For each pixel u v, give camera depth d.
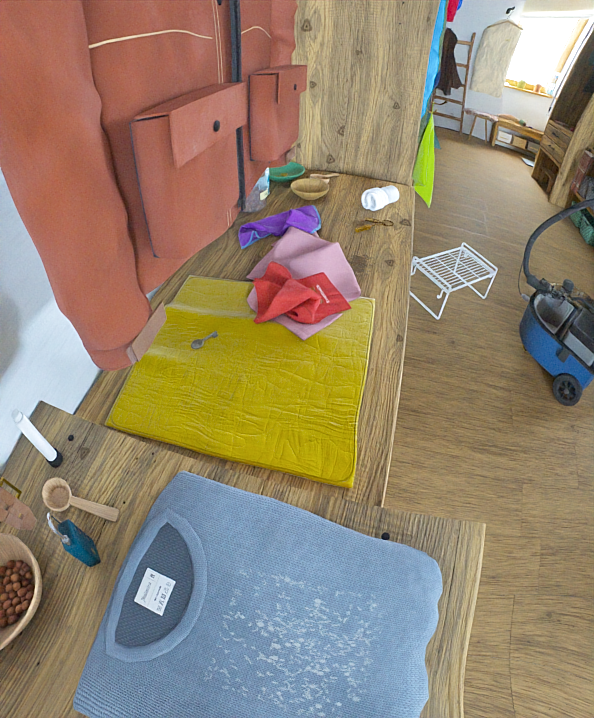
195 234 0.342
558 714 0.760
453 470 1.316
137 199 0.313
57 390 0.462
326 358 0.585
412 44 0.698
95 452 0.383
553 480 1.264
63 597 0.269
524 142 4.082
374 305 0.664
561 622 0.898
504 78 3.570
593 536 1.083
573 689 0.792
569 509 1.173
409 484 1.283
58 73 0.154
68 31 0.157
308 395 0.540
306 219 0.780
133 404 0.518
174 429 0.496
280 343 0.601
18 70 0.141
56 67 0.152
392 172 1.025
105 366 0.344
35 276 0.373
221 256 0.754
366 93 0.849
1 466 0.349
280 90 0.417
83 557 0.277
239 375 0.559
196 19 0.260
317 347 0.598
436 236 2.348
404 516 0.354
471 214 2.627
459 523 0.346
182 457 0.388
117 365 0.346
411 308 1.869
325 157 1.042
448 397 1.528
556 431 1.414
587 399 1.525
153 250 0.342
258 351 0.590
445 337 1.750
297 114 0.544
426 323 1.805
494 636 0.894
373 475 0.467
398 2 0.634
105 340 0.313
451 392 1.544
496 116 4.063
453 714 0.222
